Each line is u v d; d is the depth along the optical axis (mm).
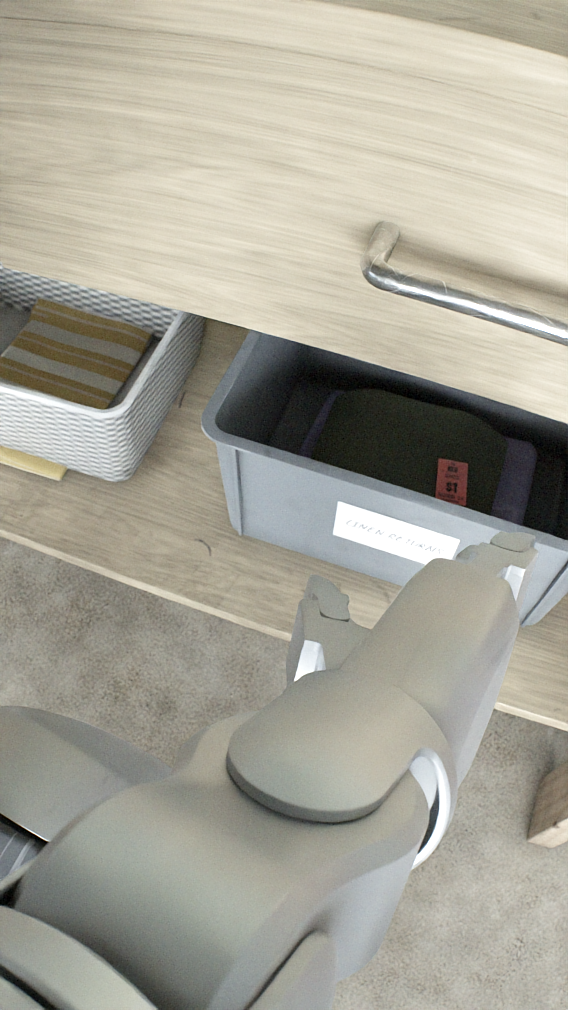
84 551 886
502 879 870
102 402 1007
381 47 201
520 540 308
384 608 864
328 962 114
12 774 252
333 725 161
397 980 797
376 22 195
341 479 717
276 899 109
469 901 854
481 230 273
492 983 795
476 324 310
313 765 147
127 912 105
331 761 149
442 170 259
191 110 272
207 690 1002
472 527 724
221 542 904
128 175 307
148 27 218
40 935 90
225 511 929
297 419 1014
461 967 806
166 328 1068
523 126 233
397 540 793
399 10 195
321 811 141
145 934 102
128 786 268
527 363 316
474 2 206
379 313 324
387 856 139
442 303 265
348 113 253
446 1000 783
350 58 207
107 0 213
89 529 904
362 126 255
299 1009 103
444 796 175
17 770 254
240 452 758
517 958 812
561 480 977
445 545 768
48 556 1106
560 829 815
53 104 287
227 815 134
